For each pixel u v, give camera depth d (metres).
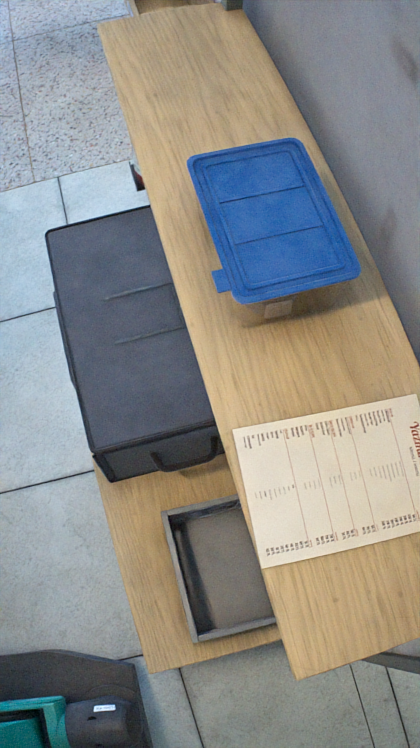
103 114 2.560
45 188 2.410
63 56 2.715
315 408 0.689
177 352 1.199
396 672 1.749
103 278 1.259
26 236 2.325
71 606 1.834
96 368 1.187
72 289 1.250
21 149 2.491
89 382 1.177
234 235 0.668
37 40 2.770
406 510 0.644
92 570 1.877
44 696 1.575
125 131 2.520
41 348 2.153
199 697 1.730
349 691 1.731
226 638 1.234
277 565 0.626
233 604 1.250
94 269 1.267
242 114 0.850
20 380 2.109
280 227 0.673
